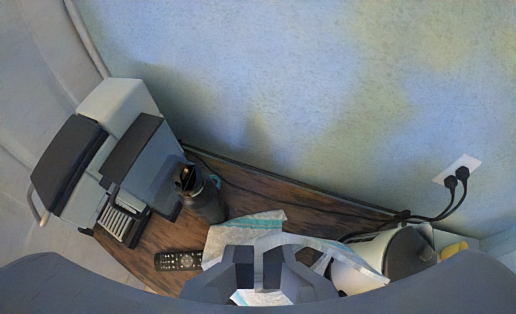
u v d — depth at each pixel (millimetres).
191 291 53
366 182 413
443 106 180
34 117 298
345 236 387
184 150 575
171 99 460
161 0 228
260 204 474
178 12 243
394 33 154
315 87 275
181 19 253
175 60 339
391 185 378
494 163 161
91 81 460
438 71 152
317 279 57
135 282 891
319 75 255
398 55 172
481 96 124
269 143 450
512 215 166
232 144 524
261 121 396
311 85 275
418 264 169
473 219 297
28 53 217
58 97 364
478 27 73
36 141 319
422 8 110
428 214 396
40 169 218
